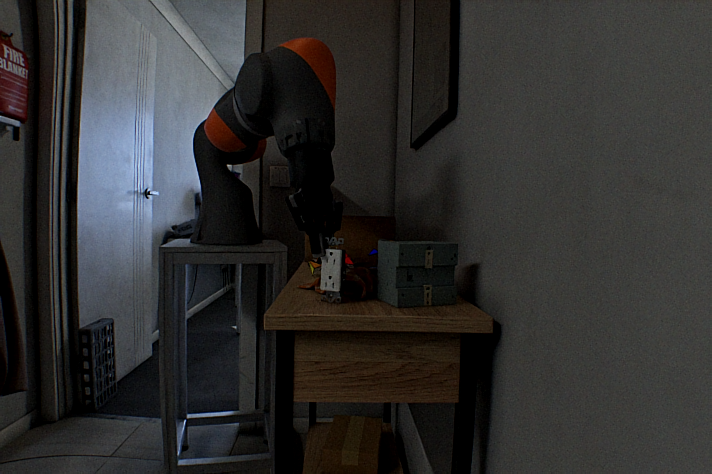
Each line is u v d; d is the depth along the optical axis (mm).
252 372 1782
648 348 313
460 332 605
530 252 530
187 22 3269
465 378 625
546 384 477
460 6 858
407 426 1365
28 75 1623
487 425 658
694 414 271
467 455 630
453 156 893
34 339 1730
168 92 3183
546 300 486
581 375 406
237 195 1414
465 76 822
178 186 3451
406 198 1481
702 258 265
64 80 1760
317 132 674
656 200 310
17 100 1569
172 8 2996
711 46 267
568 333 436
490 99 682
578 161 425
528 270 534
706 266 262
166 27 3061
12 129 1584
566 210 447
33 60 1684
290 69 664
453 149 894
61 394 1787
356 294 726
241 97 705
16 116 1568
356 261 1247
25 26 1651
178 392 1604
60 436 1647
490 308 661
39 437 1642
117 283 2250
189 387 2245
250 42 1731
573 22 428
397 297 650
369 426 1337
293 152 692
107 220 2134
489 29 688
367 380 623
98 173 2032
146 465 1493
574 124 433
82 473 1421
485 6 706
